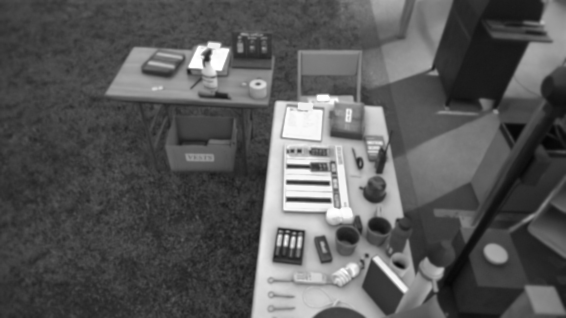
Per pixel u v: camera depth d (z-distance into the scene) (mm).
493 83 3573
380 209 1828
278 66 4147
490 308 2310
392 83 4018
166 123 3450
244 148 2839
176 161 2978
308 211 1881
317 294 1613
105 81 3843
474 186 3047
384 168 2124
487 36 3264
